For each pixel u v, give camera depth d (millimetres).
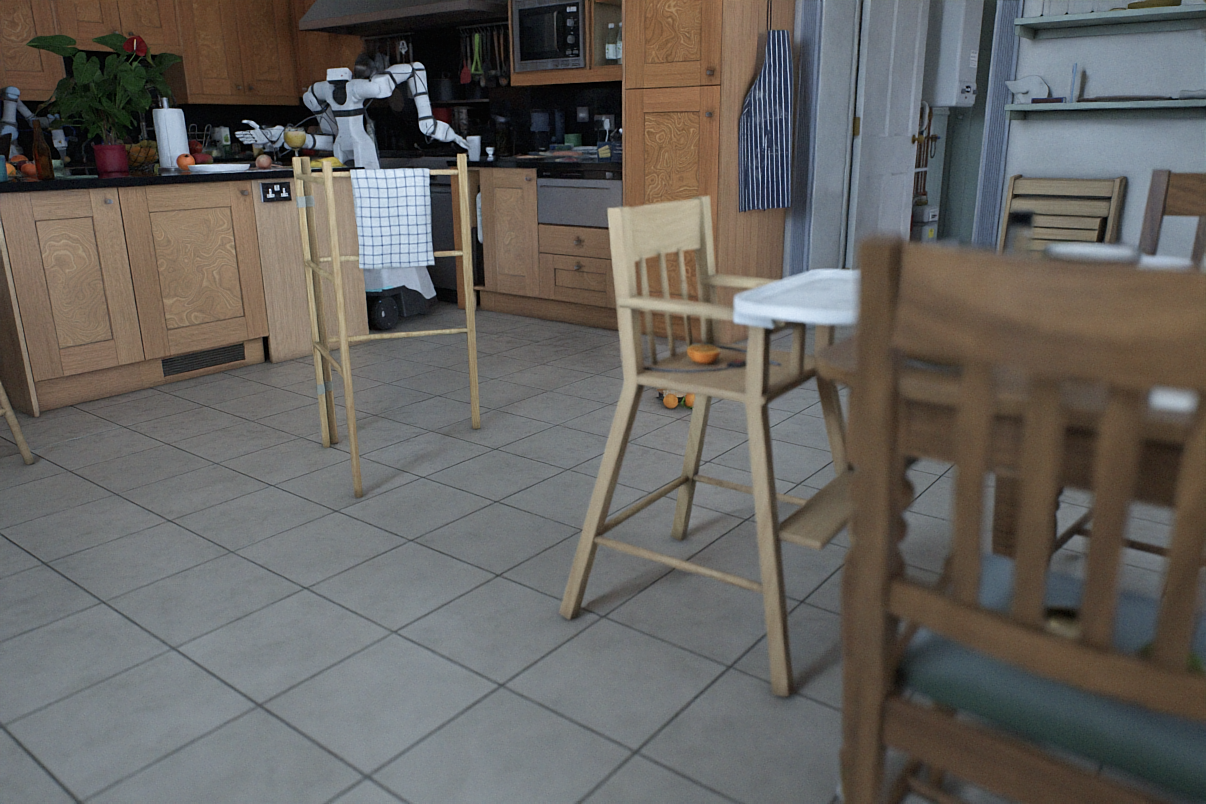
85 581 2243
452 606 2105
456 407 3630
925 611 943
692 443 2274
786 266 4950
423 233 3091
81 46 5929
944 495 2708
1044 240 3970
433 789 1518
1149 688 809
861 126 4972
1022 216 1182
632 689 1784
